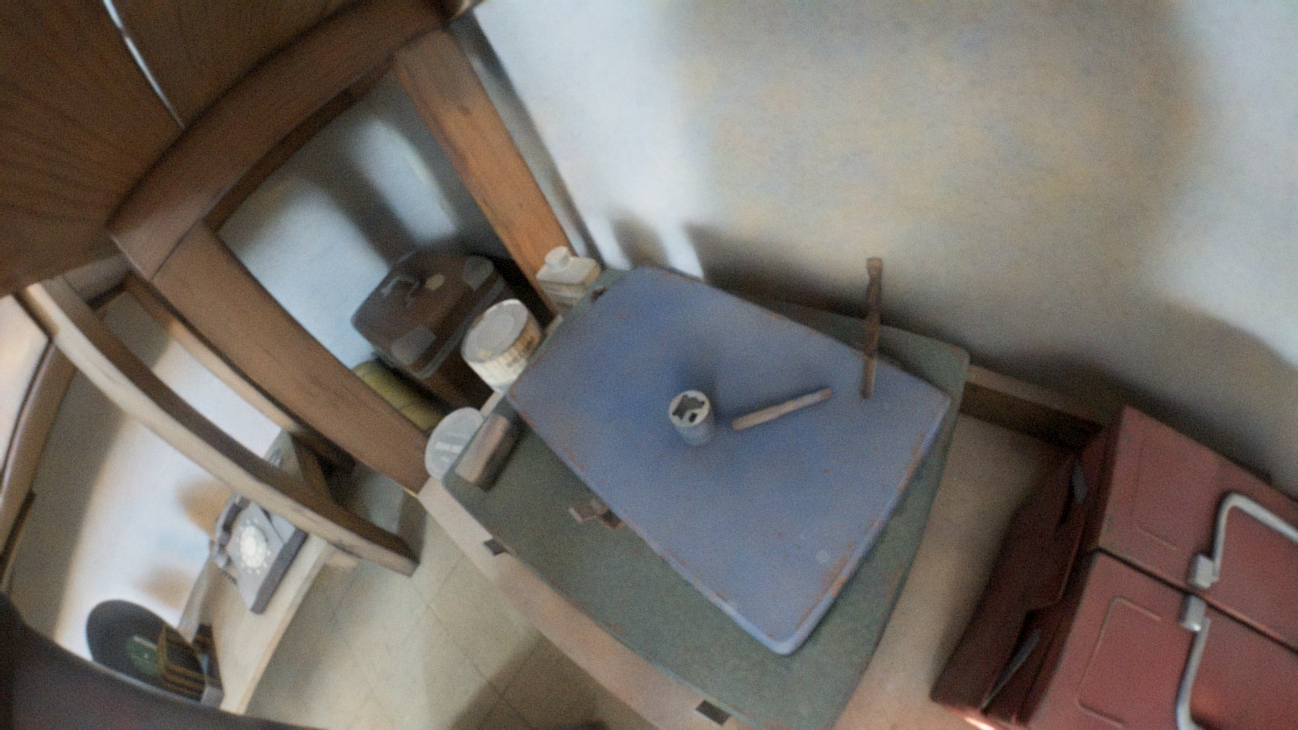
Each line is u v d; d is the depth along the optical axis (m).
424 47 0.400
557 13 0.386
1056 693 0.110
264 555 0.485
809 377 0.283
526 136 0.606
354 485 0.879
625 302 0.391
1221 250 0.148
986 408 0.372
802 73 0.322
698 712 0.239
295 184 0.696
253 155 0.290
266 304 0.354
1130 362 0.291
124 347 0.263
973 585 0.302
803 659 0.213
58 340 0.146
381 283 0.860
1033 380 0.410
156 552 0.506
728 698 0.212
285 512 0.459
